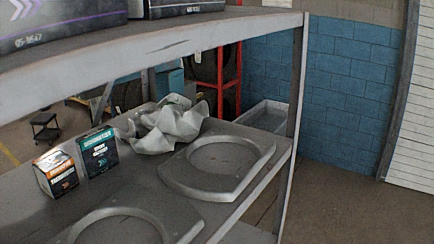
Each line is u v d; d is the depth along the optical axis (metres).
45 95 0.182
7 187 0.551
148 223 0.497
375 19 2.541
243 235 0.958
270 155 0.702
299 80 0.686
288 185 0.826
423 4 2.137
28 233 0.436
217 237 0.494
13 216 0.469
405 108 2.634
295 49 0.695
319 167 3.406
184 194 0.574
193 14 0.441
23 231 0.438
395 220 2.455
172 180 0.591
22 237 0.423
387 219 2.486
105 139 0.619
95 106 1.192
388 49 2.579
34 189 0.558
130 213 0.512
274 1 3.072
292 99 0.750
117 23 0.321
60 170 0.534
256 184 0.607
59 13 0.253
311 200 2.860
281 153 0.719
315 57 3.078
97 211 0.495
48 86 0.182
